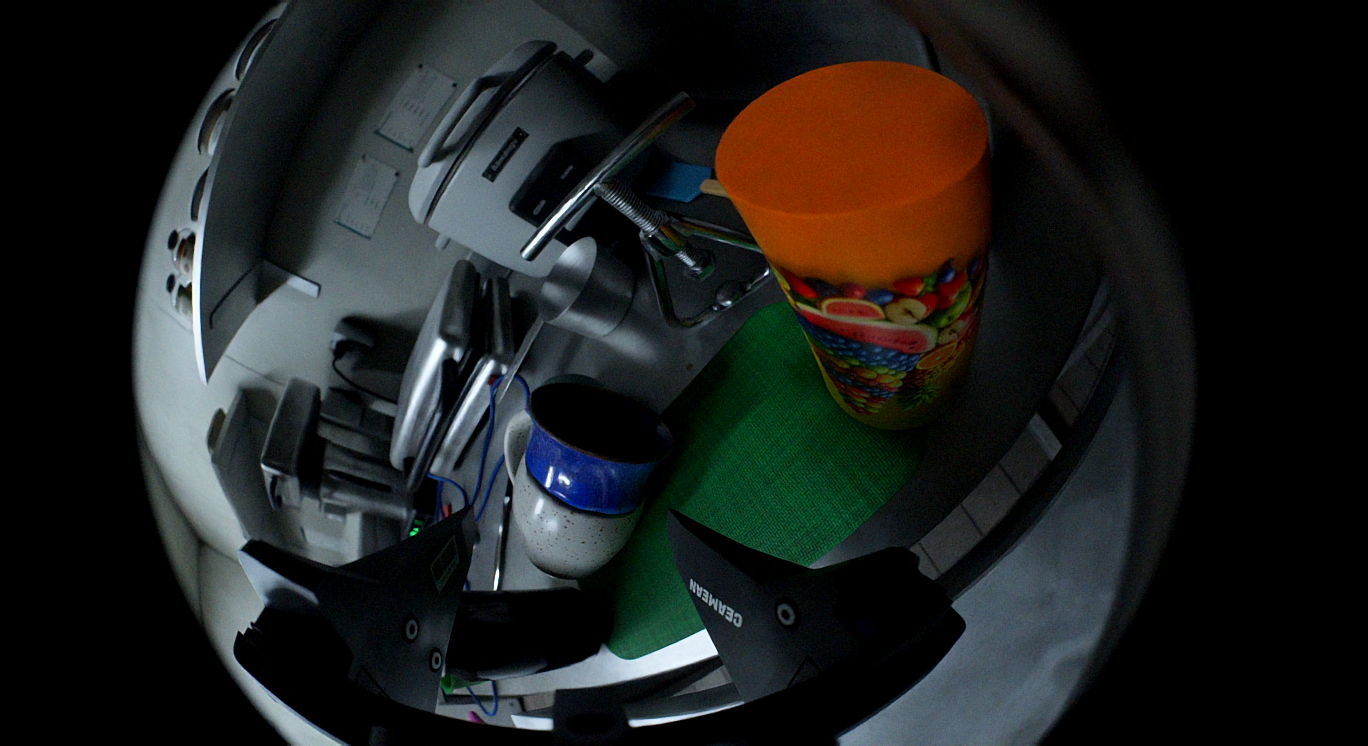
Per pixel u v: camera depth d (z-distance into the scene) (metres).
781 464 0.161
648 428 0.203
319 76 0.159
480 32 0.301
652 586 0.181
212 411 0.292
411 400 0.353
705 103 0.357
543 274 0.378
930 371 0.080
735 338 0.207
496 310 0.434
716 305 0.216
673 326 0.221
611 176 0.130
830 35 0.104
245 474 0.379
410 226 0.481
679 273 0.266
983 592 0.062
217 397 0.302
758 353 0.193
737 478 0.175
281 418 0.334
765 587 0.064
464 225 0.283
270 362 0.417
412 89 0.315
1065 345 0.076
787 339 0.183
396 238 0.479
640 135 0.117
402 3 0.171
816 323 0.085
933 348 0.070
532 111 0.224
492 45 0.330
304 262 0.378
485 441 0.405
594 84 0.262
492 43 0.327
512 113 0.215
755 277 0.204
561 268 0.318
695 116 0.358
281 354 0.433
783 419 0.169
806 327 0.097
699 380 0.214
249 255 0.237
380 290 0.520
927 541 0.649
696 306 0.242
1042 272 0.089
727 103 0.323
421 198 0.241
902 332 0.066
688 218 0.159
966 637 0.057
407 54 0.261
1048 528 0.052
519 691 0.220
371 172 0.371
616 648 0.177
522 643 0.141
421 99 0.337
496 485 0.360
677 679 0.315
